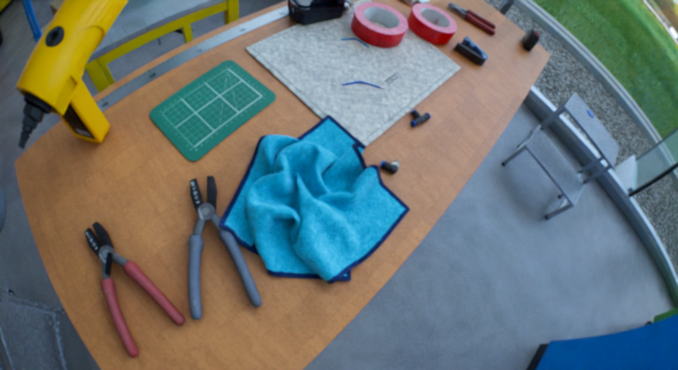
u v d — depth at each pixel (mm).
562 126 1918
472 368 1101
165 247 342
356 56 577
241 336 315
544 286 1368
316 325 342
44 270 852
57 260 284
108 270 293
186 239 354
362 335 1100
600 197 1811
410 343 1118
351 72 552
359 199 420
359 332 1104
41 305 554
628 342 679
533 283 1364
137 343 274
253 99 477
